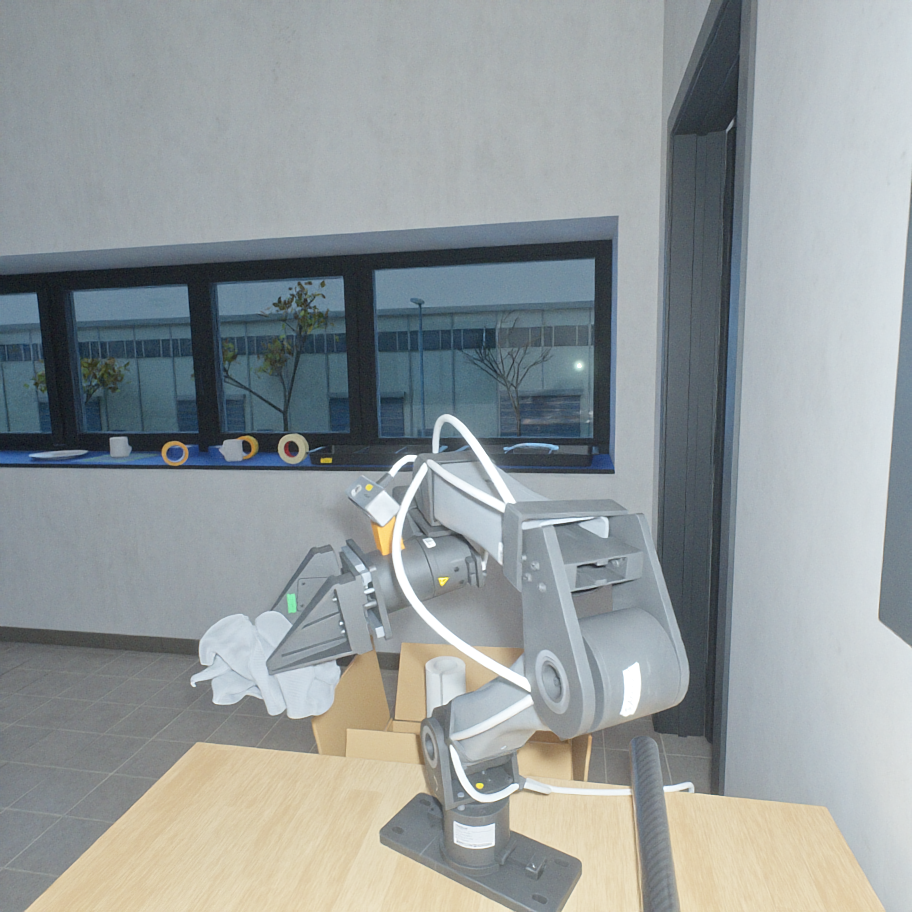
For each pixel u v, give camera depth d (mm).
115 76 2717
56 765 2195
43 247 2899
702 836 622
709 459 2147
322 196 2618
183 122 2688
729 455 1210
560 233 2709
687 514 2175
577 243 2878
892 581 584
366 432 3199
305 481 2813
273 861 601
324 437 3223
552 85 2390
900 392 571
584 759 757
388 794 693
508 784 585
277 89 2592
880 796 629
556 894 544
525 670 404
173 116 2693
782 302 940
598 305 2904
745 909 537
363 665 979
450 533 600
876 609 640
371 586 559
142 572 3043
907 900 576
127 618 3097
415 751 797
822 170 789
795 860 589
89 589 3116
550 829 635
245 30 2583
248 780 722
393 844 610
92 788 2068
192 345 3292
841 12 735
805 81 850
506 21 2389
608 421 2963
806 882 564
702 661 2248
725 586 1235
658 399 2366
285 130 2609
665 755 2182
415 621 2806
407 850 601
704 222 2047
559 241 2877
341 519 2805
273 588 2919
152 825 652
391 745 802
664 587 389
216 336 3295
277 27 2556
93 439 3485
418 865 592
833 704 744
